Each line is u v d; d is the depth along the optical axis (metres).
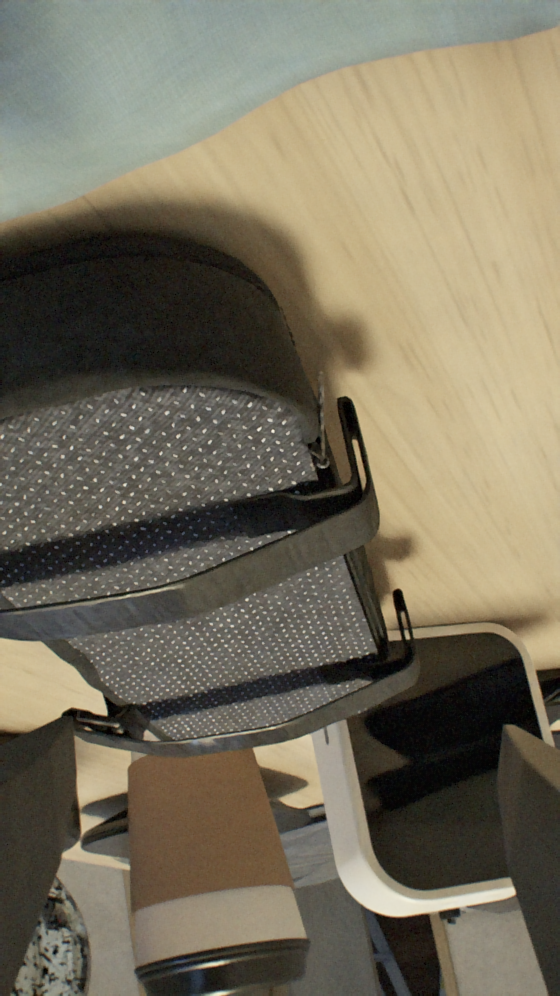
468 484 0.349
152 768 0.479
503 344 0.282
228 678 0.358
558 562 0.420
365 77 0.198
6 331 0.210
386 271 0.248
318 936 4.185
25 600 0.281
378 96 0.202
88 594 0.283
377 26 0.182
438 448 0.325
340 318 0.261
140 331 0.209
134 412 0.214
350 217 0.231
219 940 0.442
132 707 0.366
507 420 0.317
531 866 0.154
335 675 0.371
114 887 2.981
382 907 0.423
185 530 0.261
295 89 0.198
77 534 0.253
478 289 0.260
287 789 0.668
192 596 0.254
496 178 0.227
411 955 5.664
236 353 0.215
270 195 0.221
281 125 0.205
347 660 0.362
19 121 0.185
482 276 0.256
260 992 3.692
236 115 0.196
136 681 0.346
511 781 0.164
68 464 0.226
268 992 3.748
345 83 0.198
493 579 0.423
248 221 0.226
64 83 0.181
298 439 0.234
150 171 0.209
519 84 0.205
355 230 0.234
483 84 0.204
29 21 0.169
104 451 0.224
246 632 0.324
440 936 2.673
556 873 0.144
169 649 0.326
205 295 0.217
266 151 0.210
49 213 0.214
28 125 0.186
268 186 0.218
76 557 0.263
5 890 0.144
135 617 0.260
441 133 0.213
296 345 0.267
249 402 0.219
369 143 0.213
